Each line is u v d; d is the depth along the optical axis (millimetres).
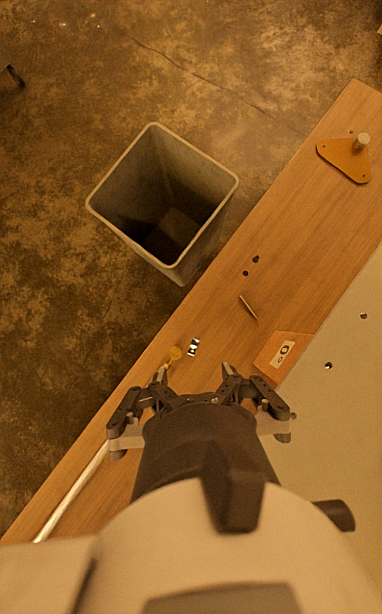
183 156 776
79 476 336
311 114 1238
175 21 1352
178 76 1309
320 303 344
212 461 55
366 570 164
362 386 186
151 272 1189
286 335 286
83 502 331
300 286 348
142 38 1351
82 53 1363
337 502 90
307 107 1244
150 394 193
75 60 1360
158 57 1331
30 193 1279
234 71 1293
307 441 185
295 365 197
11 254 1244
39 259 1232
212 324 349
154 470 85
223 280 356
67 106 1328
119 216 892
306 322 342
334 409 186
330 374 191
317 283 348
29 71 1370
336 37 1281
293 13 1313
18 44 1396
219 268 359
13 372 1171
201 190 888
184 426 101
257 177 1215
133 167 786
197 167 777
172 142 751
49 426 1130
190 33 1337
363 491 172
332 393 188
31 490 1101
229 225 1194
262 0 1335
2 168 1306
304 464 182
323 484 177
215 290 355
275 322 345
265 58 1291
